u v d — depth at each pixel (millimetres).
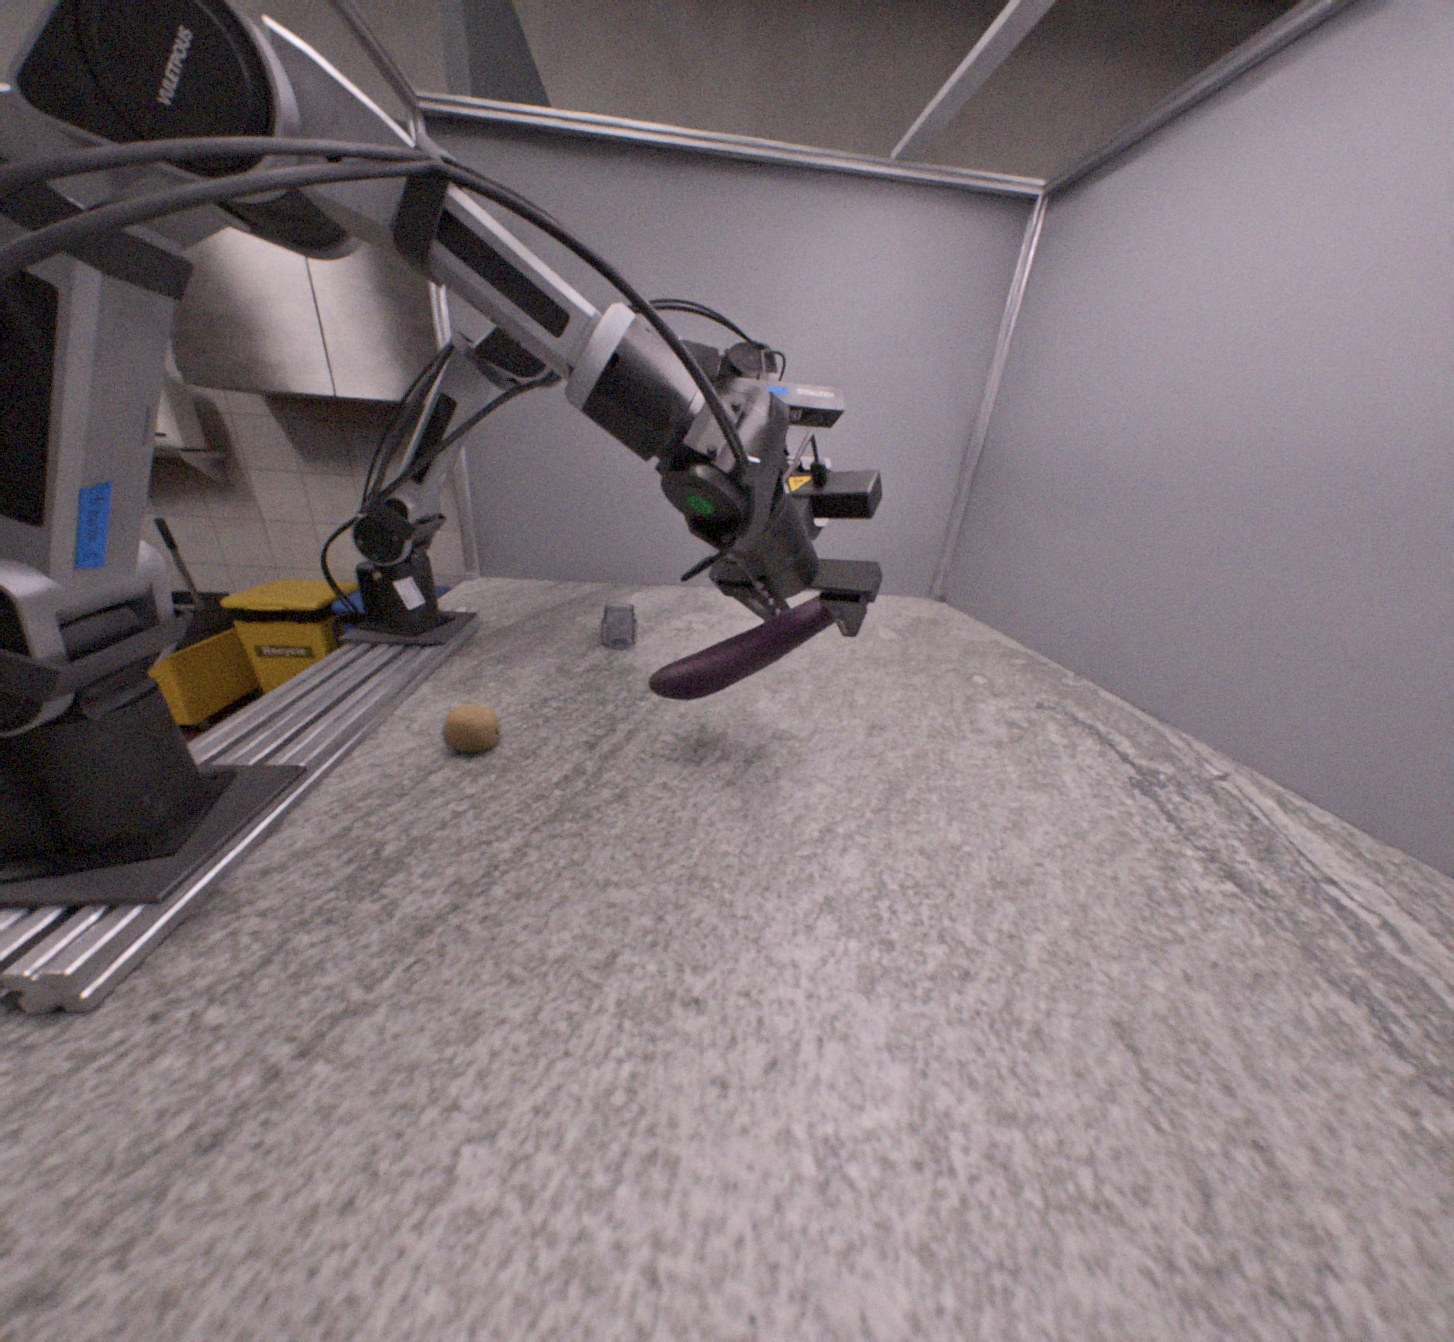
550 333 250
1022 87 1700
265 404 1903
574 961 297
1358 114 485
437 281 257
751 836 405
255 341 1559
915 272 916
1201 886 389
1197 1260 200
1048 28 1644
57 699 253
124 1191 197
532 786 444
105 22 167
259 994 268
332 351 1585
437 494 634
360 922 311
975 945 326
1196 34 1680
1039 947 328
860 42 1621
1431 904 388
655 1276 187
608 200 837
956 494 1089
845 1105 240
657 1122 229
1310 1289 195
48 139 187
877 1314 182
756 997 285
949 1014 284
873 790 473
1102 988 305
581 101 1625
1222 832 452
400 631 653
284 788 370
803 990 291
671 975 294
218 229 240
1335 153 501
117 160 136
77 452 229
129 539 274
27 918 272
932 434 1037
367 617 667
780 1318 179
